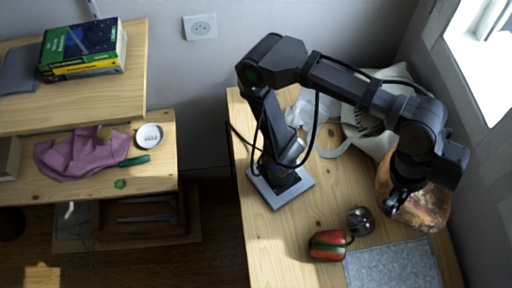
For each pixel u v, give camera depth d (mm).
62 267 1541
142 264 1563
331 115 1052
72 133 1183
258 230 906
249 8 935
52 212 1672
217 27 977
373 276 842
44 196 1074
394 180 612
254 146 713
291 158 828
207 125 1385
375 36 1082
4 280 1495
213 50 1050
